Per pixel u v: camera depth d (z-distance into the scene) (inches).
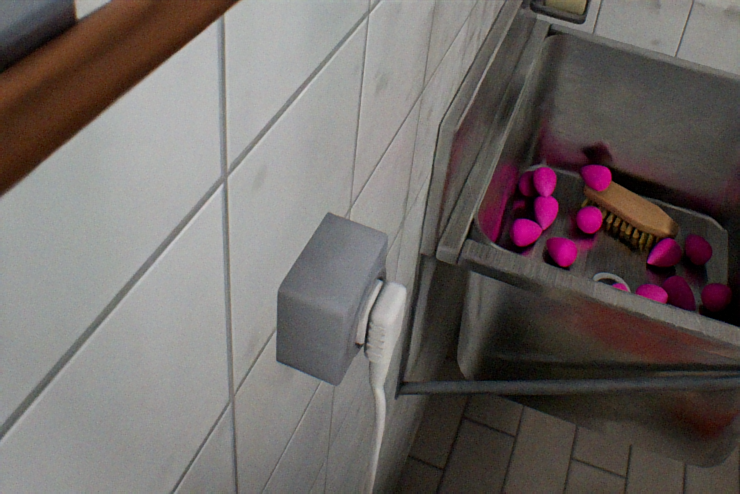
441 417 57.19
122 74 5.79
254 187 12.87
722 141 47.81
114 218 8.88
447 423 56.80
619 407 34.14
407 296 32.86
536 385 33.98
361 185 19.94
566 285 30.45
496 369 35.88
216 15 7.00
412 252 30.97
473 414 57.72
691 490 53.68
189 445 12.89
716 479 54.58
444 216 31.39
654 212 47.72
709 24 48.73
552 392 33.55
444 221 31.81
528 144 51.26
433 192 30.39
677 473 54.82
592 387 32.65
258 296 14.44
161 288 10.48
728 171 48.40
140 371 10.45
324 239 16.76
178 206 10.38
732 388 29.86
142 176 9.27
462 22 28.20
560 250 44.28
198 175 10.74
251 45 11.35
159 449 11.70
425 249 31.93
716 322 29.57
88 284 8.66
